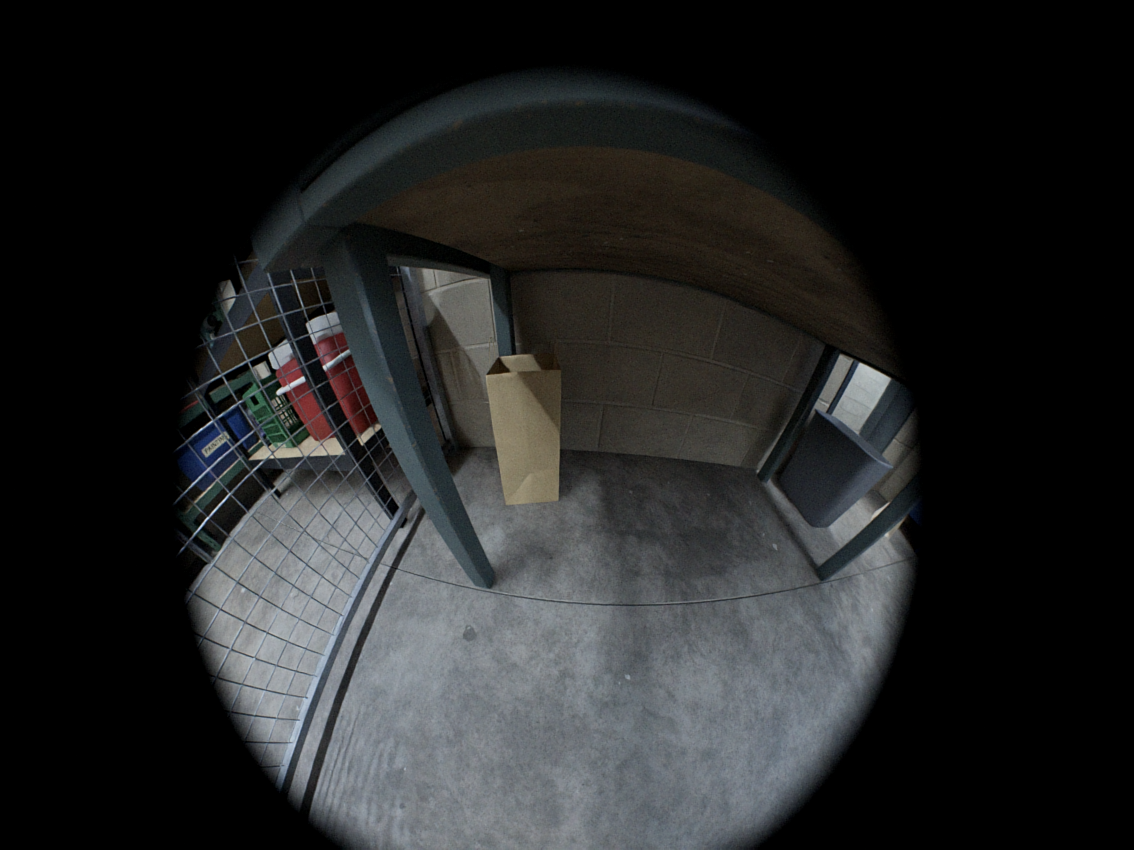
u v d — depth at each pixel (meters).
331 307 0.495
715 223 0.103
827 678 0.215
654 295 0.480
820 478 0.493
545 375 0.444
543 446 0.567
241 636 0.265
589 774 0.237
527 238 0.218
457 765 0.241
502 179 0.086
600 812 0.188
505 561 0.558
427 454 0.243
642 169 0.068
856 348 0.191
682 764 0.221
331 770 0.167
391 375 0.166
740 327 0.463
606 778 0.229
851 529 0.484
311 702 0.212
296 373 0.352
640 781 0.217
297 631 0.347
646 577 0.508
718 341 0.515
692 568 0.510
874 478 0.295
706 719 0.267
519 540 0.604
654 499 0.696
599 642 0.411
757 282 0.200
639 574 0.516
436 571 0.533
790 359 0.461
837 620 0.292
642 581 0.502
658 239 0.181
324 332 0.311
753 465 0.793
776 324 0.410
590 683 0.354
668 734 0.266
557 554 0.570
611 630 0.427
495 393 0.461
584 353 0.636
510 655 0.398
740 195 0.058
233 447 0.135
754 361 0.515
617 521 0.639
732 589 0.449
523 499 0.690
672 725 0.276
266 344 0.465
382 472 0.858
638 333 0.565
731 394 0.617
